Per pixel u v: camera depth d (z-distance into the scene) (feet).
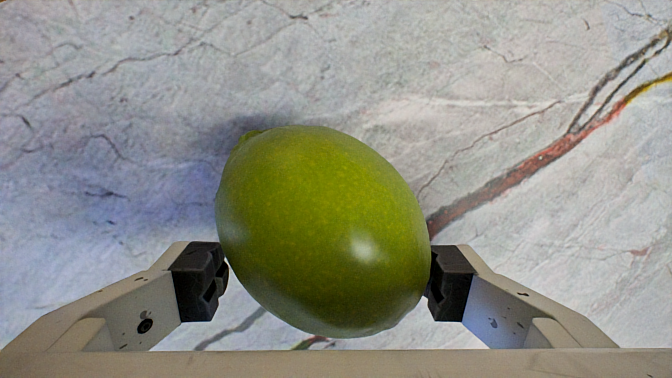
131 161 0.371
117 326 0.213
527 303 0.222
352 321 0.218
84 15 0.350
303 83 0.387
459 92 0.413
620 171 0.455
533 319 0.204
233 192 0.226
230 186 0.232
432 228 0.427
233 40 0.372
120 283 0.225
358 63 0.393
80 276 0.376
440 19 0.401
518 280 0.451
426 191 0.421
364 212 0.209
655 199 0.467
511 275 0.449
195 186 0.383
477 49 0.411
